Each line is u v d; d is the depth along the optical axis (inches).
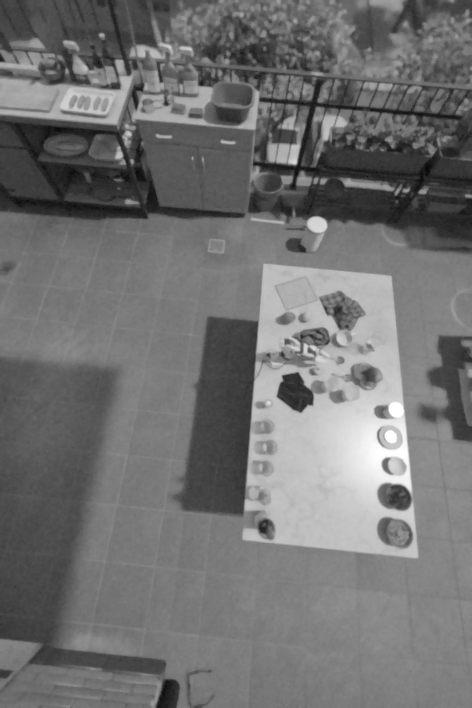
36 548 77.08
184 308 101.40
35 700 56.46
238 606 73.91
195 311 101.17
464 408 91.54
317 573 76.61
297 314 68.28
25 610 72.70
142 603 73.68
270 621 73.05
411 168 96.12
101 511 80.26
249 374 94.07
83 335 97.26
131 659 69.18
